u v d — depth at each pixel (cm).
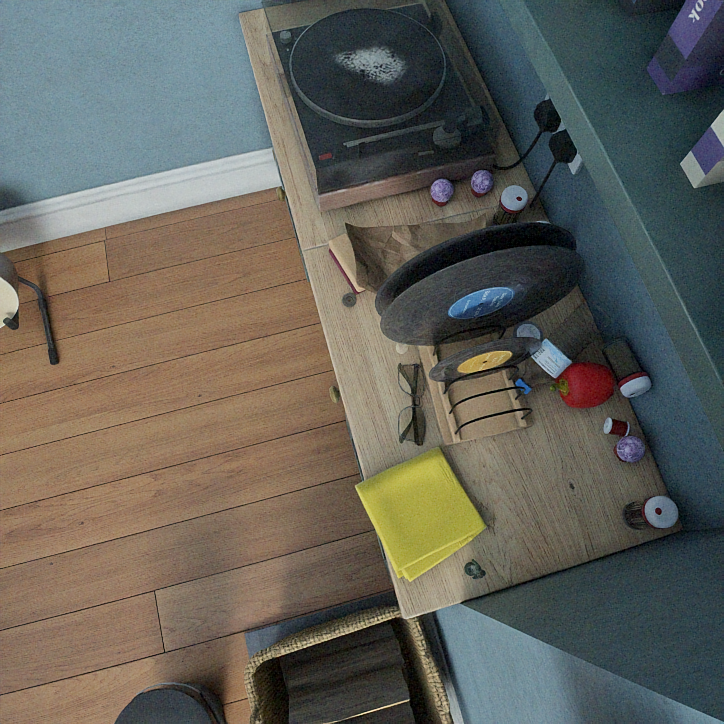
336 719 103.1
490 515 85.6
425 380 92.8
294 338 161.6
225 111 146.6
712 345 34.0
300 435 152.2
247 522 144.4
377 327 95.9
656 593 49.9
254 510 145.4
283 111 111.4
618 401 91.9
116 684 131.1
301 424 153.3
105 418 153.1
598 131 39.4
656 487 87.3
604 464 88.4
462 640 88.5
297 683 113.9
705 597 43.0
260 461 149.7
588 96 40.5
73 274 167.9
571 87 40.8
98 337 161.1
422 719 124.7
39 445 150.4
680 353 36.3
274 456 150.2
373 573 140.6
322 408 154.8
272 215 175.4
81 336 161.1
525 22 44.2
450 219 103.3
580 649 39.9
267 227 173.9
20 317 162.9
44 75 121.6
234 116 149.1
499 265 69.1
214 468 148.9
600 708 36.1
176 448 150.6
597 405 87.2
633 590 54.3
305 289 166.9
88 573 139.5
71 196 158.3
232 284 167.2
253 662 107.4
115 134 143.2
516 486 87.2
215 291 166.3
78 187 156.9
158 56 125.8
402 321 79.6
